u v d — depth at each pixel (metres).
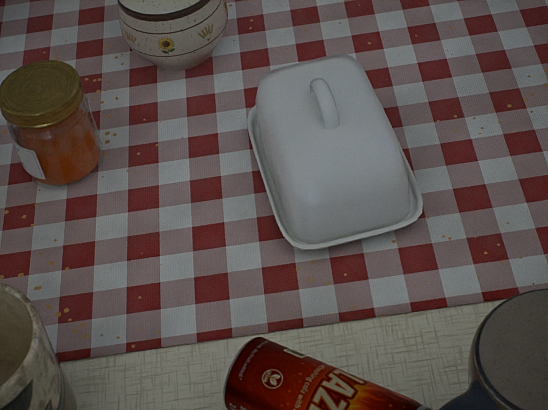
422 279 0.749
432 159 0.827
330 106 0.763
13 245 0.821
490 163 0.817
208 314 0.752
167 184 0.845
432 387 0.691
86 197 0.846
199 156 0.862
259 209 0.814
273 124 0.789
